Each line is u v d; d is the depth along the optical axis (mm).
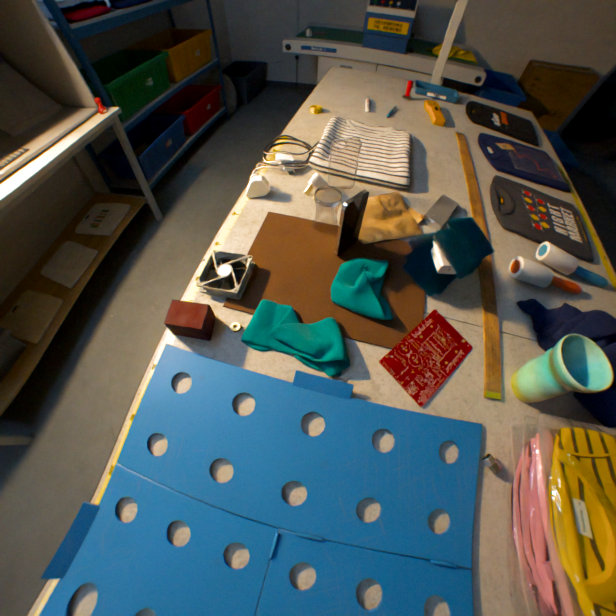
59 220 1506
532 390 422
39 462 1052
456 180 790
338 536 356
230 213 681
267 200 706
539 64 2020
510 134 983
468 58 1938
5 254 1239
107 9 1111
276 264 601
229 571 325
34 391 1212
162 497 371
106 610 298
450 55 1898
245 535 352
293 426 440
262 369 494
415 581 323
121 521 348
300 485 401
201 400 454
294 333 500
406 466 409
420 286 584
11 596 841
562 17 1887
